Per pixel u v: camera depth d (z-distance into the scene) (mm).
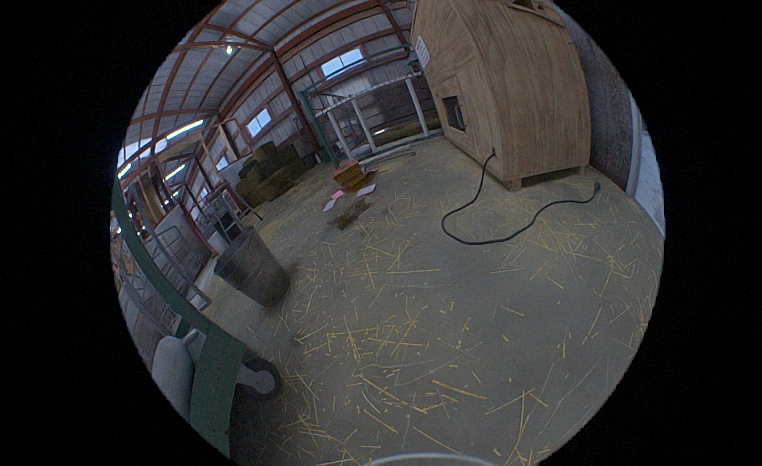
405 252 495
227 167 2489
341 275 516
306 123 2824
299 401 218
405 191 791
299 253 720
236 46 758
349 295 443
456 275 373
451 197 620
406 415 172
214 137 2764
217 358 129
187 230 1504
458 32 245
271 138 3113
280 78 2079
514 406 110
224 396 88
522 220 399
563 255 260
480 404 145
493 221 448
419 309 344
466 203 560
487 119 425
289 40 1551
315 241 745
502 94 312
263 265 462
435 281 384
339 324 378
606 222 208
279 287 514
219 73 1209
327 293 475
